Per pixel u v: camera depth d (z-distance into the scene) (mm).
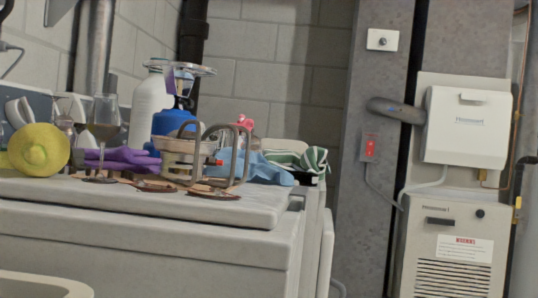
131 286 564
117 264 566
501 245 1961
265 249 549
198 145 736
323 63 2752
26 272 577
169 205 612
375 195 2136
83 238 569
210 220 608
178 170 829
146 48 2338
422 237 1990
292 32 2767
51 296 508
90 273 569
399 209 2221
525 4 2482
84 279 570
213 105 2815
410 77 2446
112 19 1672
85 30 1629
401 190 2236
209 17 2812
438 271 1986
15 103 1056
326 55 2750
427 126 2053
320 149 1471
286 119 2776
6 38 1331
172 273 560
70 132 999
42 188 628
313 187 1313
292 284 708
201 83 2820
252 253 550
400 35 2118
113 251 567
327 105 2752
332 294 2160
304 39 2761
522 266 2279
